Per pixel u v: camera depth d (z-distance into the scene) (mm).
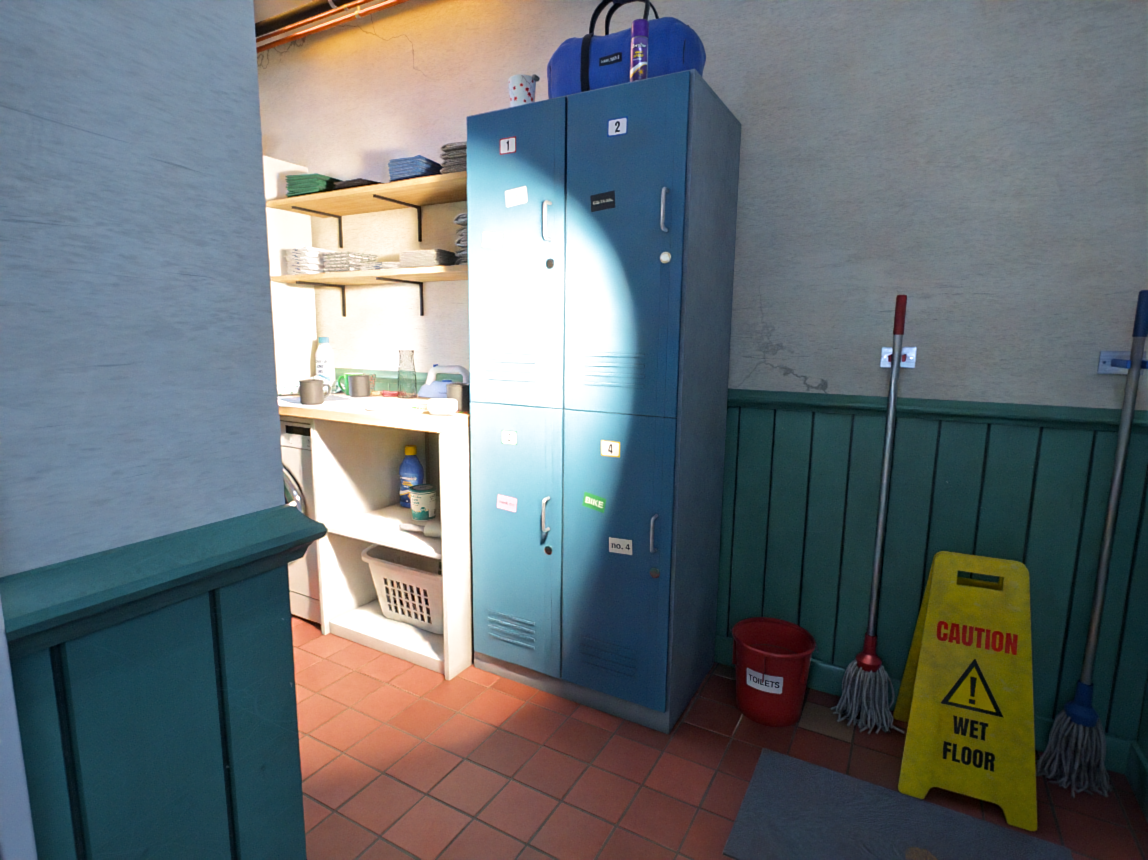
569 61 1842
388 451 2596
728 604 2193
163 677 528
